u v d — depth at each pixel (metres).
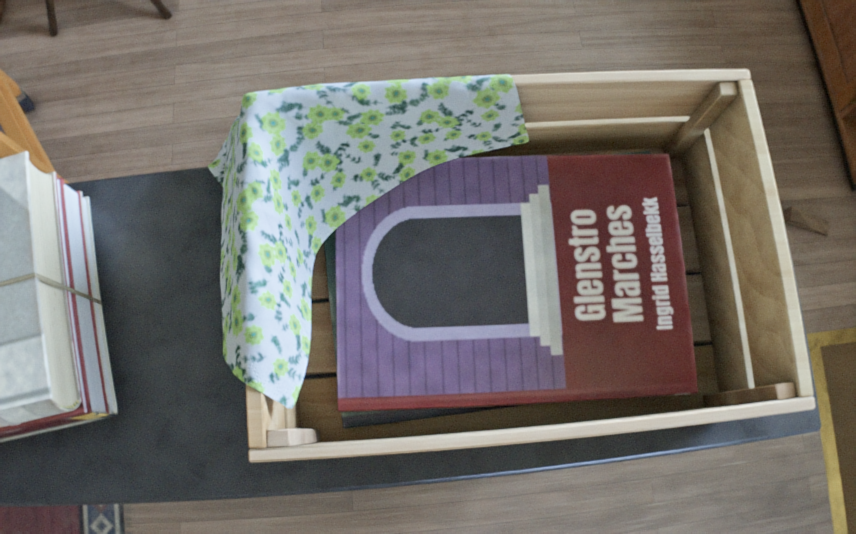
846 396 1.668
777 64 1.896
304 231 0.534
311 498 1.601
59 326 0.514
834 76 1.762
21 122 1.595
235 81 1.851
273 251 0.472
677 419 0.439
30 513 1.569
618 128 0.581
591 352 0.543
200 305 0.603
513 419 0.573
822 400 1.667
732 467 1.629
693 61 1.890
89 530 1.564
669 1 1.936
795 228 1.777
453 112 0.509
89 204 0.624
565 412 0.575
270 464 0.573
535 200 0.572
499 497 1.609
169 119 1.823
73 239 0.577
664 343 0.545
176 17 1.899
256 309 0.450
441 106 0.502
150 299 0.604
